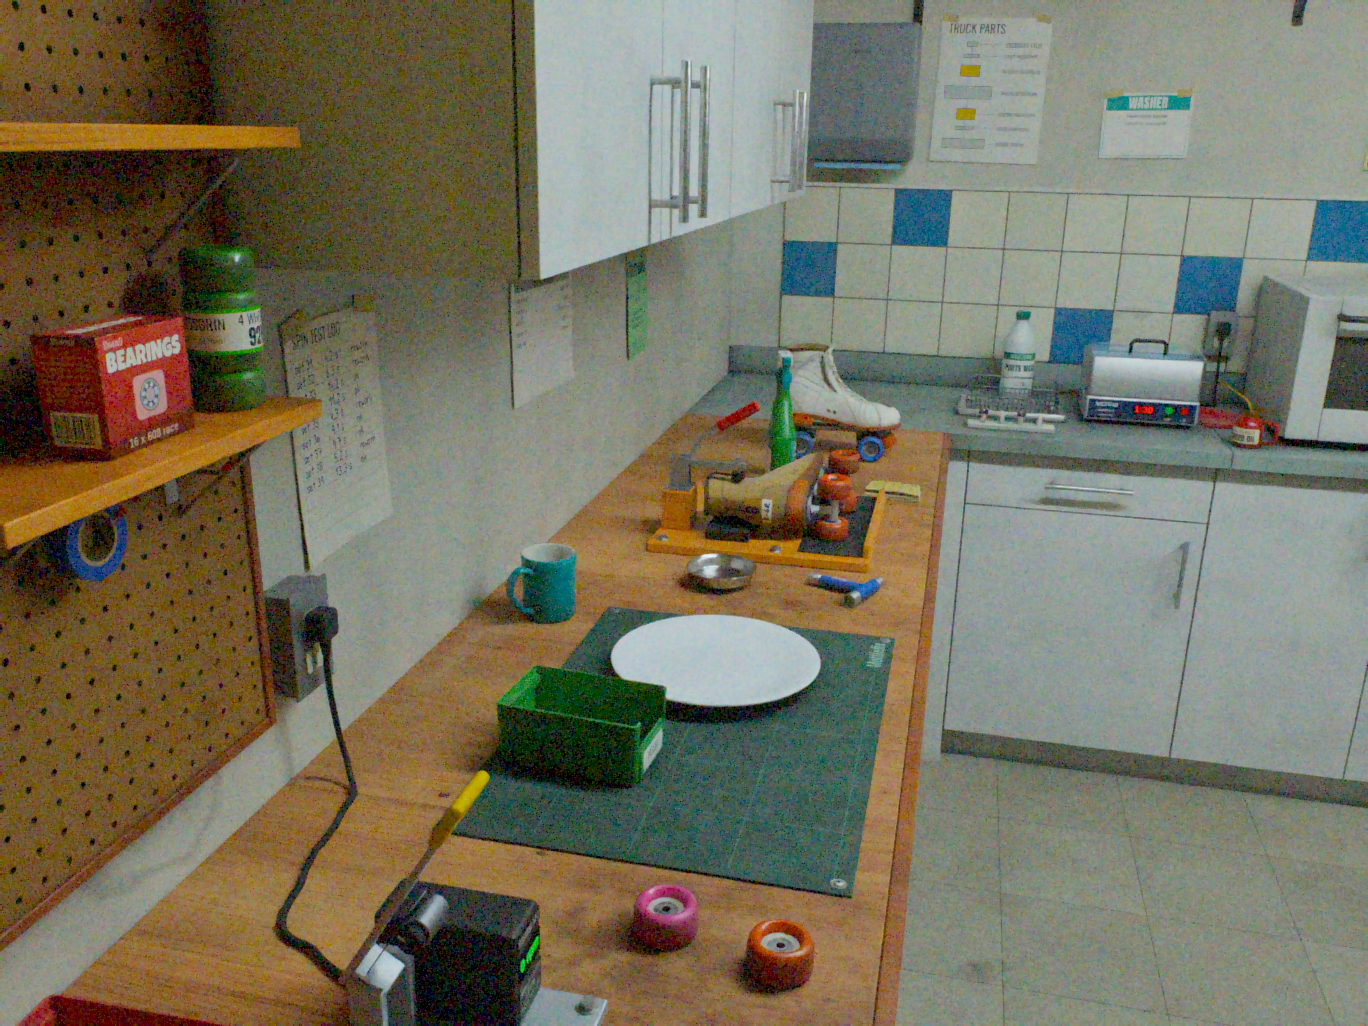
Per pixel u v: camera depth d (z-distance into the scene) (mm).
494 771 1270
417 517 1504
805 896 1076
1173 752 2927
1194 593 2796
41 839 875
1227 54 2917
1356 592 2707
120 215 898
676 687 1451
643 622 1664
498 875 1098
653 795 1229
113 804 950
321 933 1015
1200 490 2721
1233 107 2949
